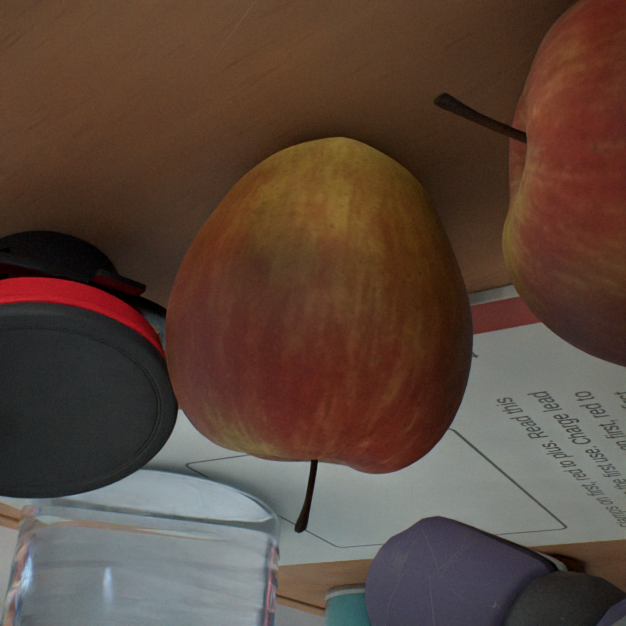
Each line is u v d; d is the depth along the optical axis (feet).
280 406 0.585
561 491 1.229
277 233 0.599
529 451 1.119
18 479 0.800
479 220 0.750
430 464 1.178
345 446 0.603
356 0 0.566
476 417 1.045
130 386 0.749
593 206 0.442
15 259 0.709
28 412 0.765
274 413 0.589
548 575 0.286
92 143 0.700
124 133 0.688
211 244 0.629
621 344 0.481
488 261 0.800
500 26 0.576
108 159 0.715
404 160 0.692
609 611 0.263
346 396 0.582
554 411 1.017
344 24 0.583
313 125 0.666
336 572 1.715
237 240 0.610
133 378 0.742
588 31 0.456
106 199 0.760
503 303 0.830
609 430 1.051
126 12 0.587
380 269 0.590
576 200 0.447
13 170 0.735
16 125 0.688
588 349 0.508
